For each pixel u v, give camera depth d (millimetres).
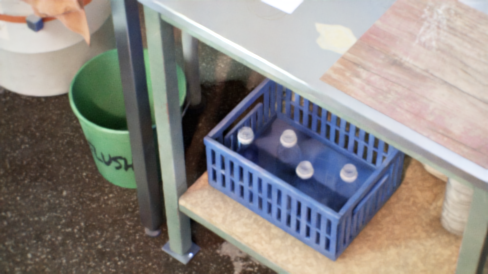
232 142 2543
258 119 2602
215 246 2735
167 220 2631
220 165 2458
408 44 1969
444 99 1883
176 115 2342
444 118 1856
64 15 2222
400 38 1978
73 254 2721
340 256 2427
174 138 2383
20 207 2815
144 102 2391
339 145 2590
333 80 1913
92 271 2689
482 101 1880
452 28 1994
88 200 2828
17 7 2795
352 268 2407
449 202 2385
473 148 1813
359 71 1927
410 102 1879
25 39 2880
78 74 2756
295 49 1964
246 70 3121
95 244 2740
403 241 2452
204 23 2008
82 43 2956
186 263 2703
